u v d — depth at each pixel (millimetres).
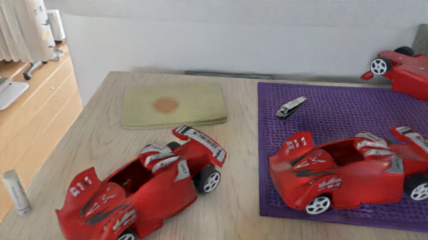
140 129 408
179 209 301
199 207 316
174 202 294
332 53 536
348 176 299
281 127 408
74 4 530
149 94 456
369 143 318
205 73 571
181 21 530
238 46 544
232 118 427
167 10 520
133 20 538
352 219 304
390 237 294
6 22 1994
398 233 297
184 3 512
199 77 508
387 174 299
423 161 319
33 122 1781
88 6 530
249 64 559
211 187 331
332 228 300
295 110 433
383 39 517
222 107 433
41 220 306
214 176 325
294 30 521
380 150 313
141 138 395
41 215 310
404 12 491
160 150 323
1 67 2240
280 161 329
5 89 2007
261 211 310
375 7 490
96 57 580
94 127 411
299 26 517
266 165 356
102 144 386
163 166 300
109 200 277
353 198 306
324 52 536
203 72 573
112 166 358
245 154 374
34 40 1997
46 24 1996
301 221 305
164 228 298
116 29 549
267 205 315
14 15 1929
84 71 600
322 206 302
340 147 353
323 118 423
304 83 495
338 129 405
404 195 327
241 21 519
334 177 284
